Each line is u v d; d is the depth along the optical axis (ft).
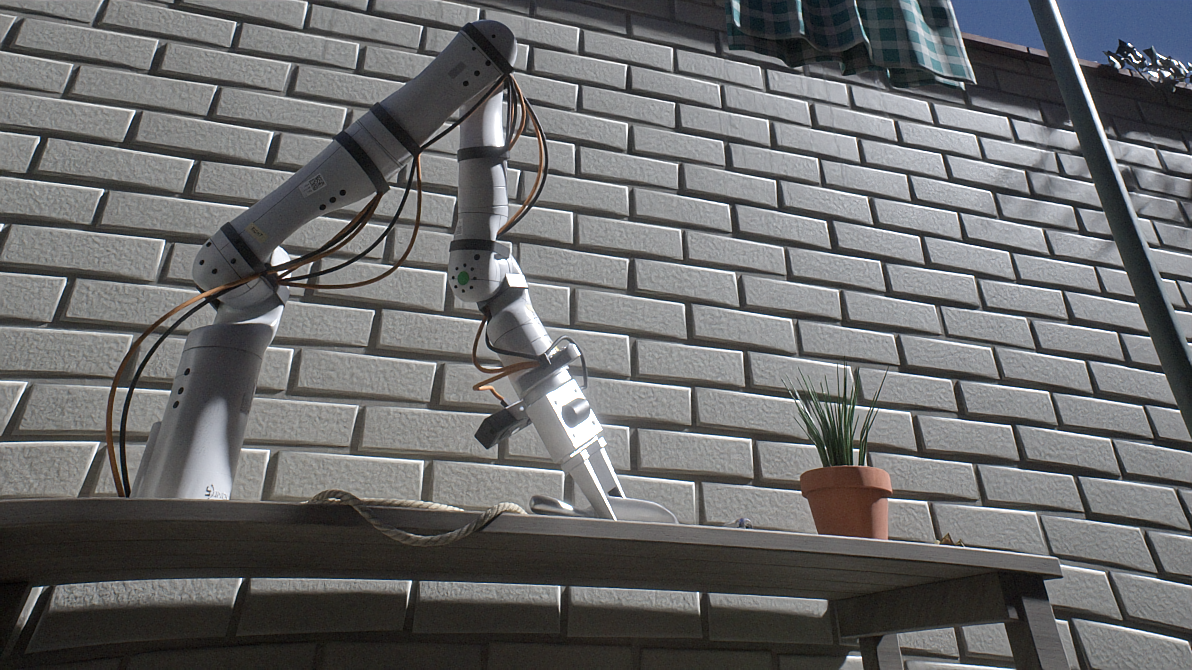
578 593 4.617
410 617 4.345
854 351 5.914
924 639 5.068
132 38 5.501
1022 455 5.903
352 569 4.074
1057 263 6.917
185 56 5.540
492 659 4.352
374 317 5.041
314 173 3.981
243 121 5.432
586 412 3.987
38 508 3.026
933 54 4.827
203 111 5.385
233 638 4.110
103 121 5.160
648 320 5.553
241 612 4.163
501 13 6.511
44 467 4.223
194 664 4.024
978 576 4.064
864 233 6.471
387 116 4.063
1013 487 5.750
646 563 3.968
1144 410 6.423
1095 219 7.307
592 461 3.997
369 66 5.912
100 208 4.907
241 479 4.420
